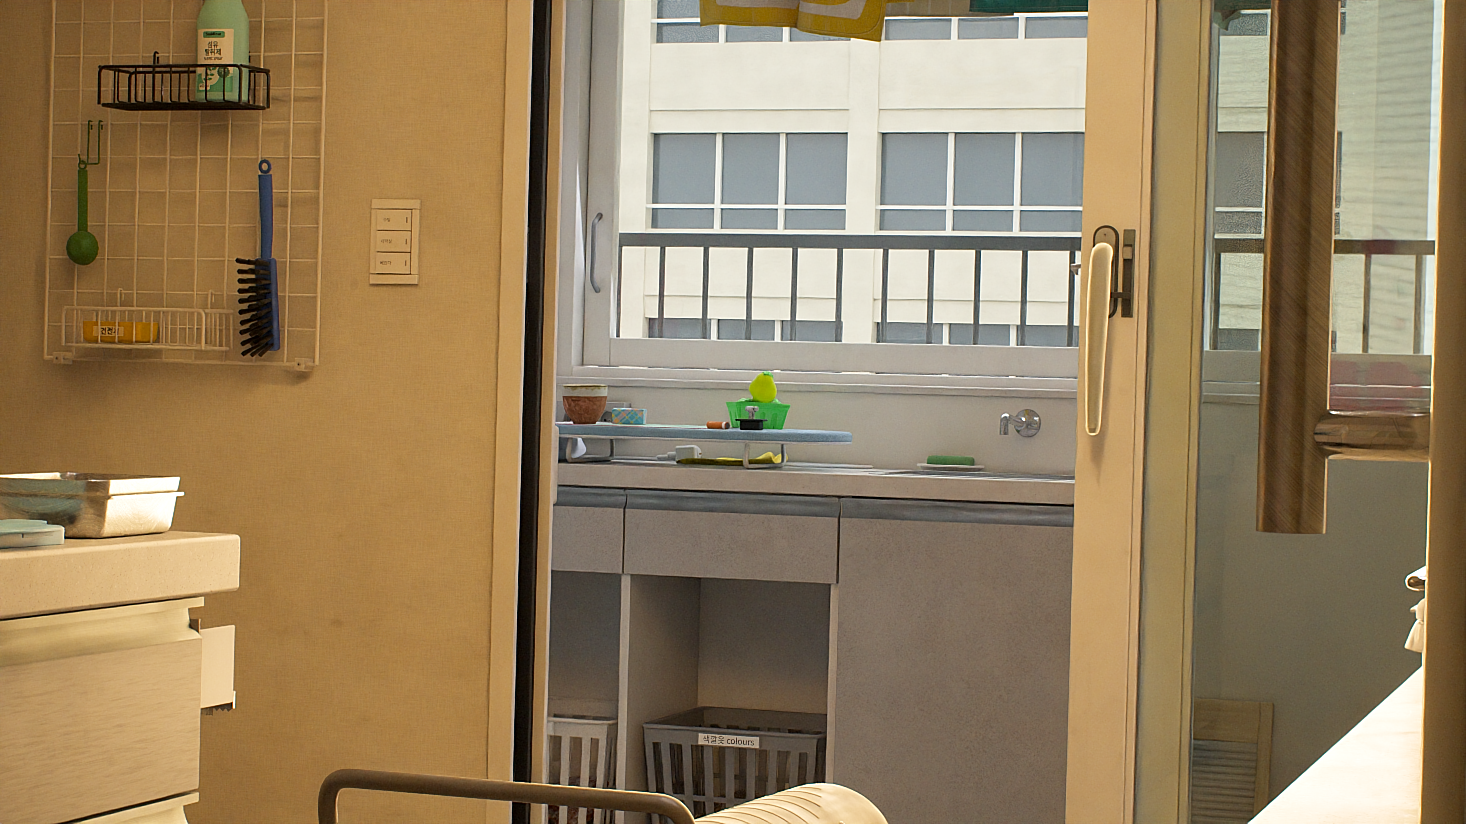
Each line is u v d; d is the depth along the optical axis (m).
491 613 4.105
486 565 4.124
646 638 5.610
